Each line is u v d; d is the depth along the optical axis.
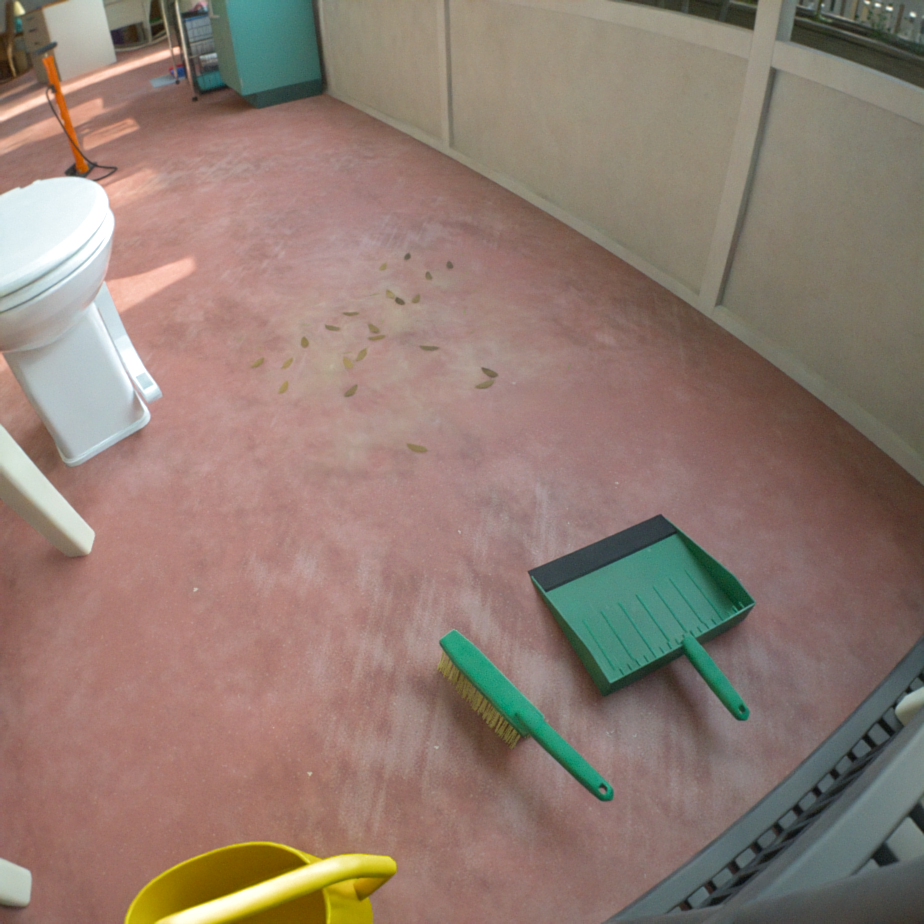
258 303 1.388
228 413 1.124
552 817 0.642
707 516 0.934
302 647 0.799
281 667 0.778
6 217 0.789
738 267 1.195
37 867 0.568
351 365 1.208
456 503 0.966
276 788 0.667
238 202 1.831
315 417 1.109
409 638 0.808
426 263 1.485
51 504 0.813
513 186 1.771
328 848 0.619
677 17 0.996
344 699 0.748
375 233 1.613
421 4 1.763
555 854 0.612
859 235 0.912
